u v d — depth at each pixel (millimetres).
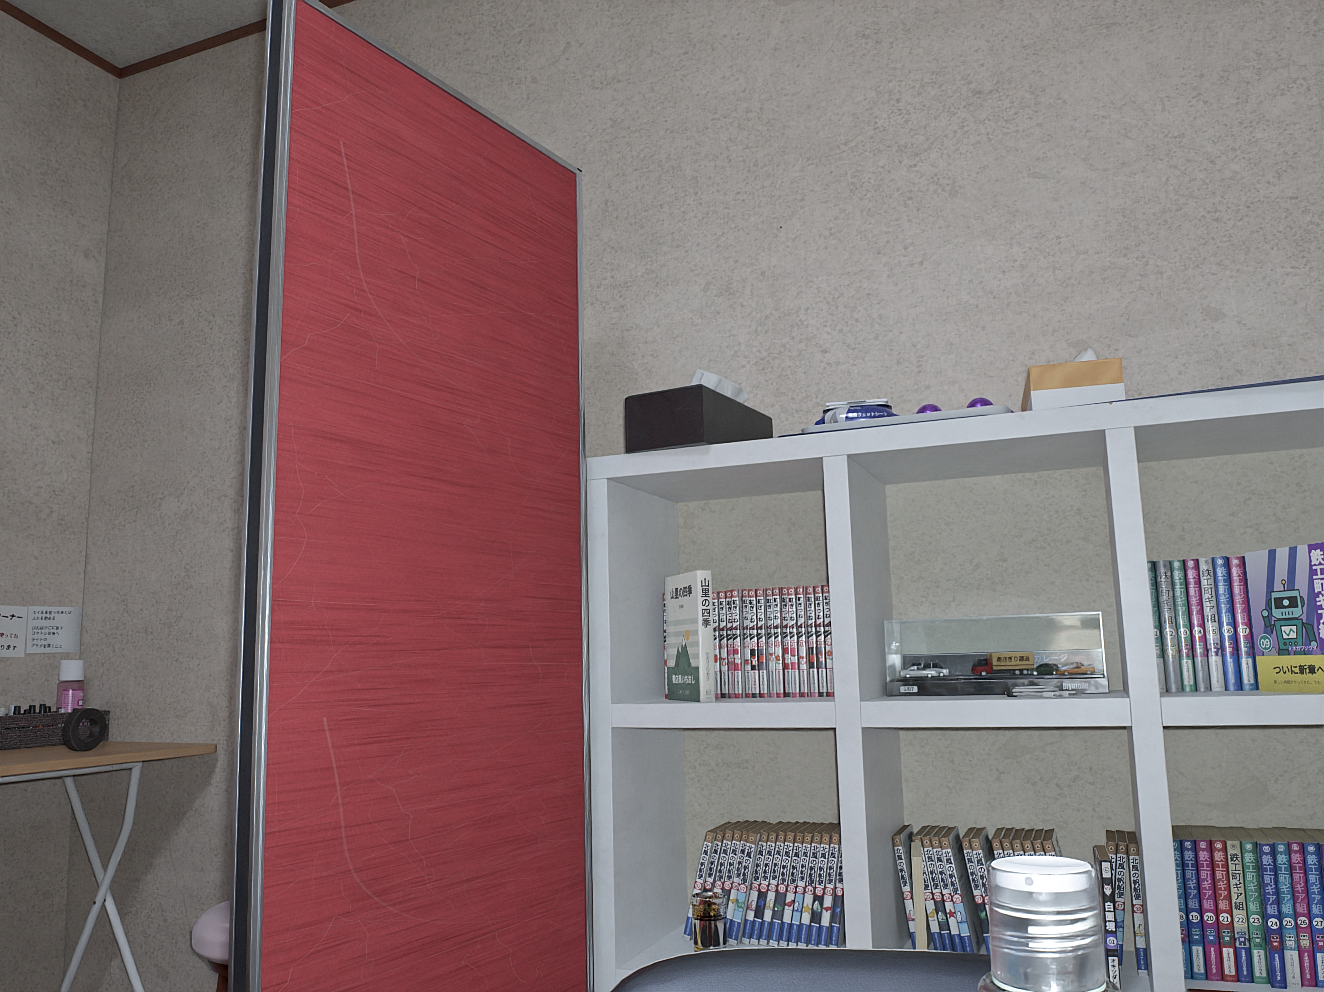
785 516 1791
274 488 1085
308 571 1113
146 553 2375
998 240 1731
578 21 2121
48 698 2330
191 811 2219
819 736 1716
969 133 1775
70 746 2012
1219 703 1243
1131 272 1643
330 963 1081
